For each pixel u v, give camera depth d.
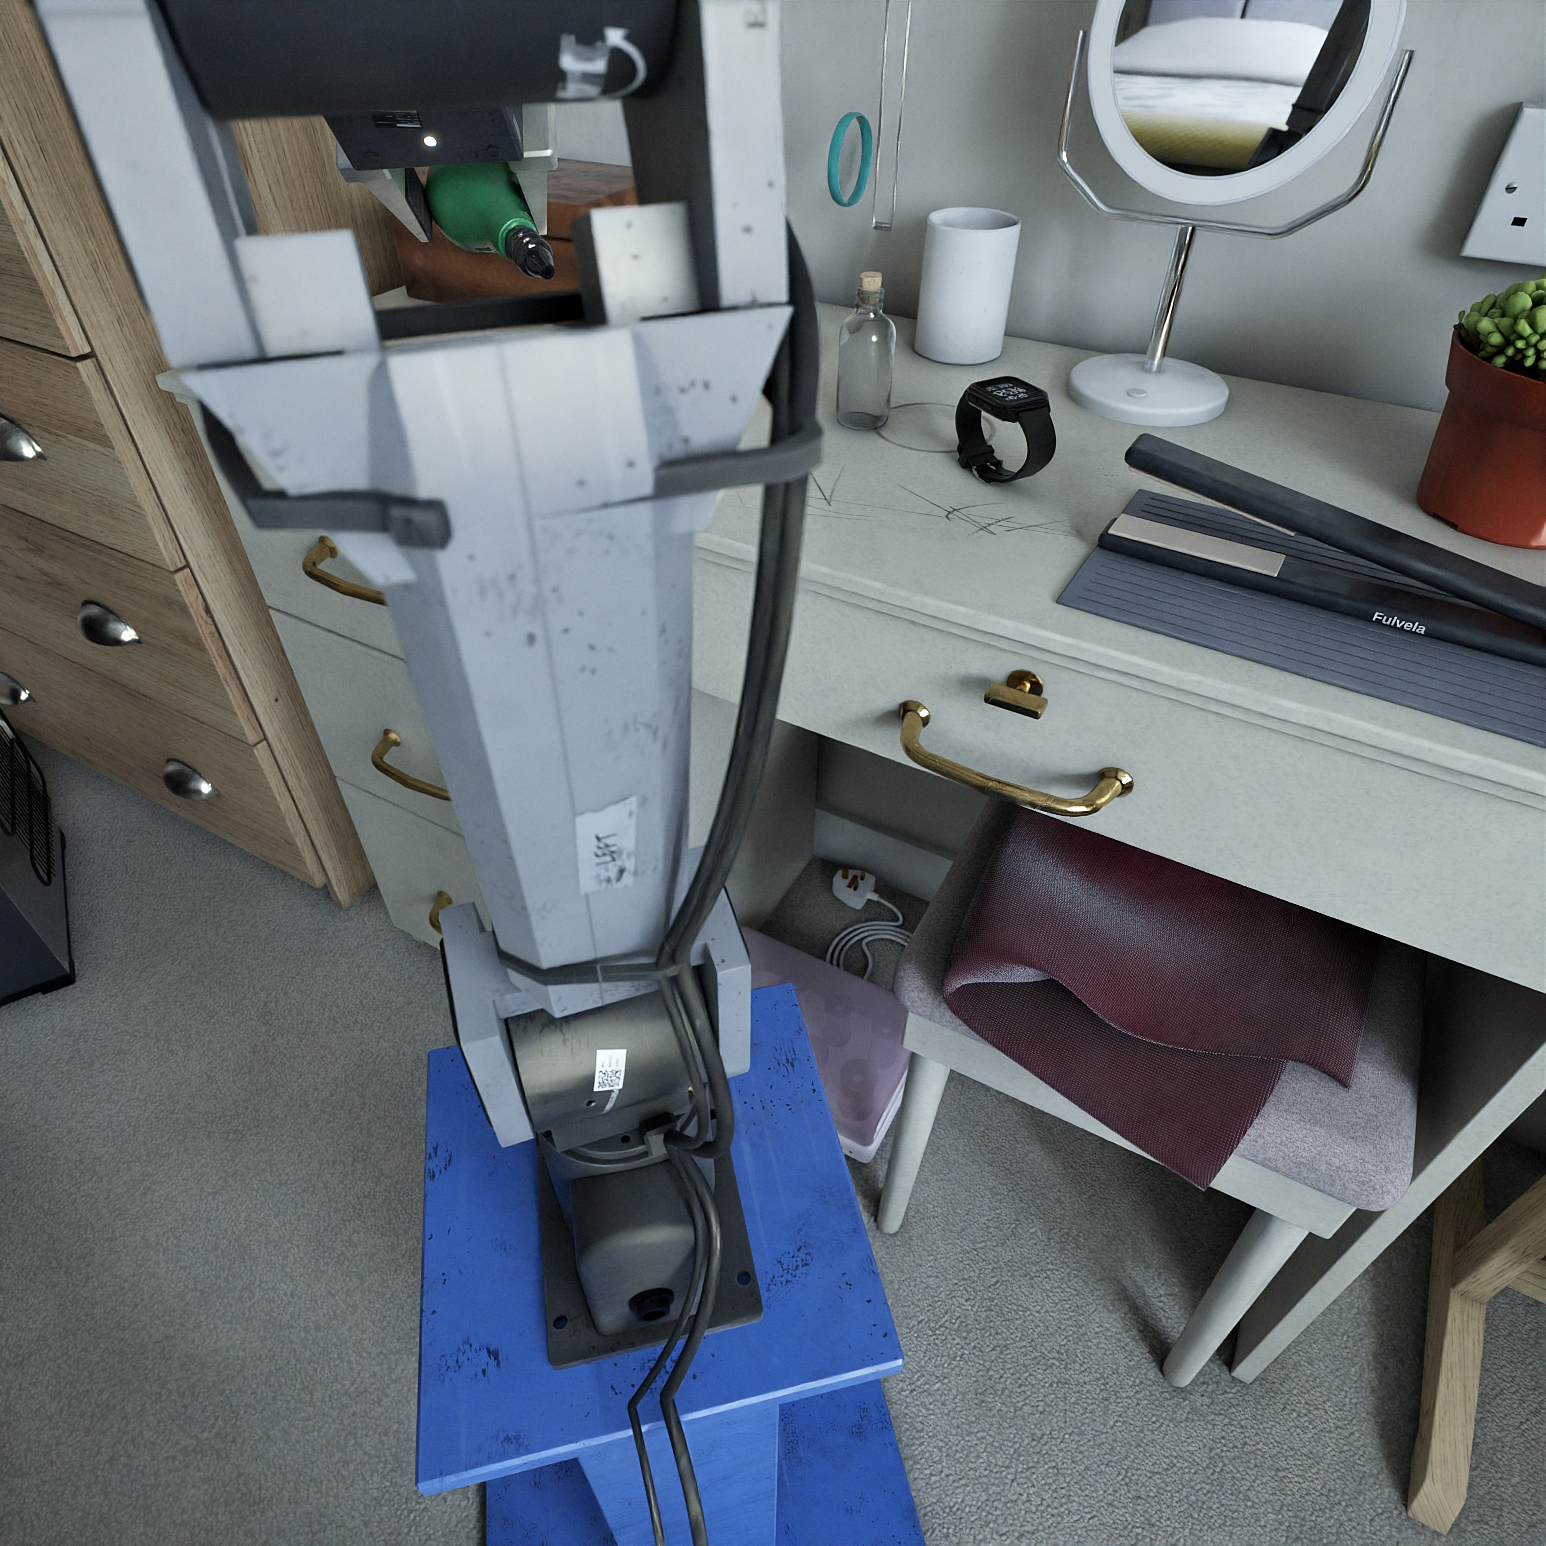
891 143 0.849
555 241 0.845
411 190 0.487
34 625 1.268
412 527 0.125
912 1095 0.865
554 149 0.457
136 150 0.110
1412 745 0.470
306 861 1.285
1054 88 0.768
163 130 0.109
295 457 0.125
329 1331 0.976
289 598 0.931
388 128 0.423
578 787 0.186
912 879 1.377
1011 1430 0.915
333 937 1.339
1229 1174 0.710
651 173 0.158
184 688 1.150
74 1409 0.926
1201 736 0.536
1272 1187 0.696
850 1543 0.842
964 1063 0.787
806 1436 0.899
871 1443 0.896
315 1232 1.048
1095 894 0.737
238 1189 1.082
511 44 0.125
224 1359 0.958
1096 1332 0.977
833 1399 0.921
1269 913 0.754
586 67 0.131
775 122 0.129
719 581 0.645
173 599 1.029
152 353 0.907
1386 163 0.697
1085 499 0.647
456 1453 0.342
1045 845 0.760
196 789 1.281
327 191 1.001
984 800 1.243
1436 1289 0.977
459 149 0.436
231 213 0.130
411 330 0.171
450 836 1.055
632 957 0.252
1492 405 0.564
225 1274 1.016
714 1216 0.332
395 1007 1.256
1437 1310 0.957
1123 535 0.580
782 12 0.831
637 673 0.166
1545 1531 0.859
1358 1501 0.875
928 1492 0.880
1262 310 0.786
